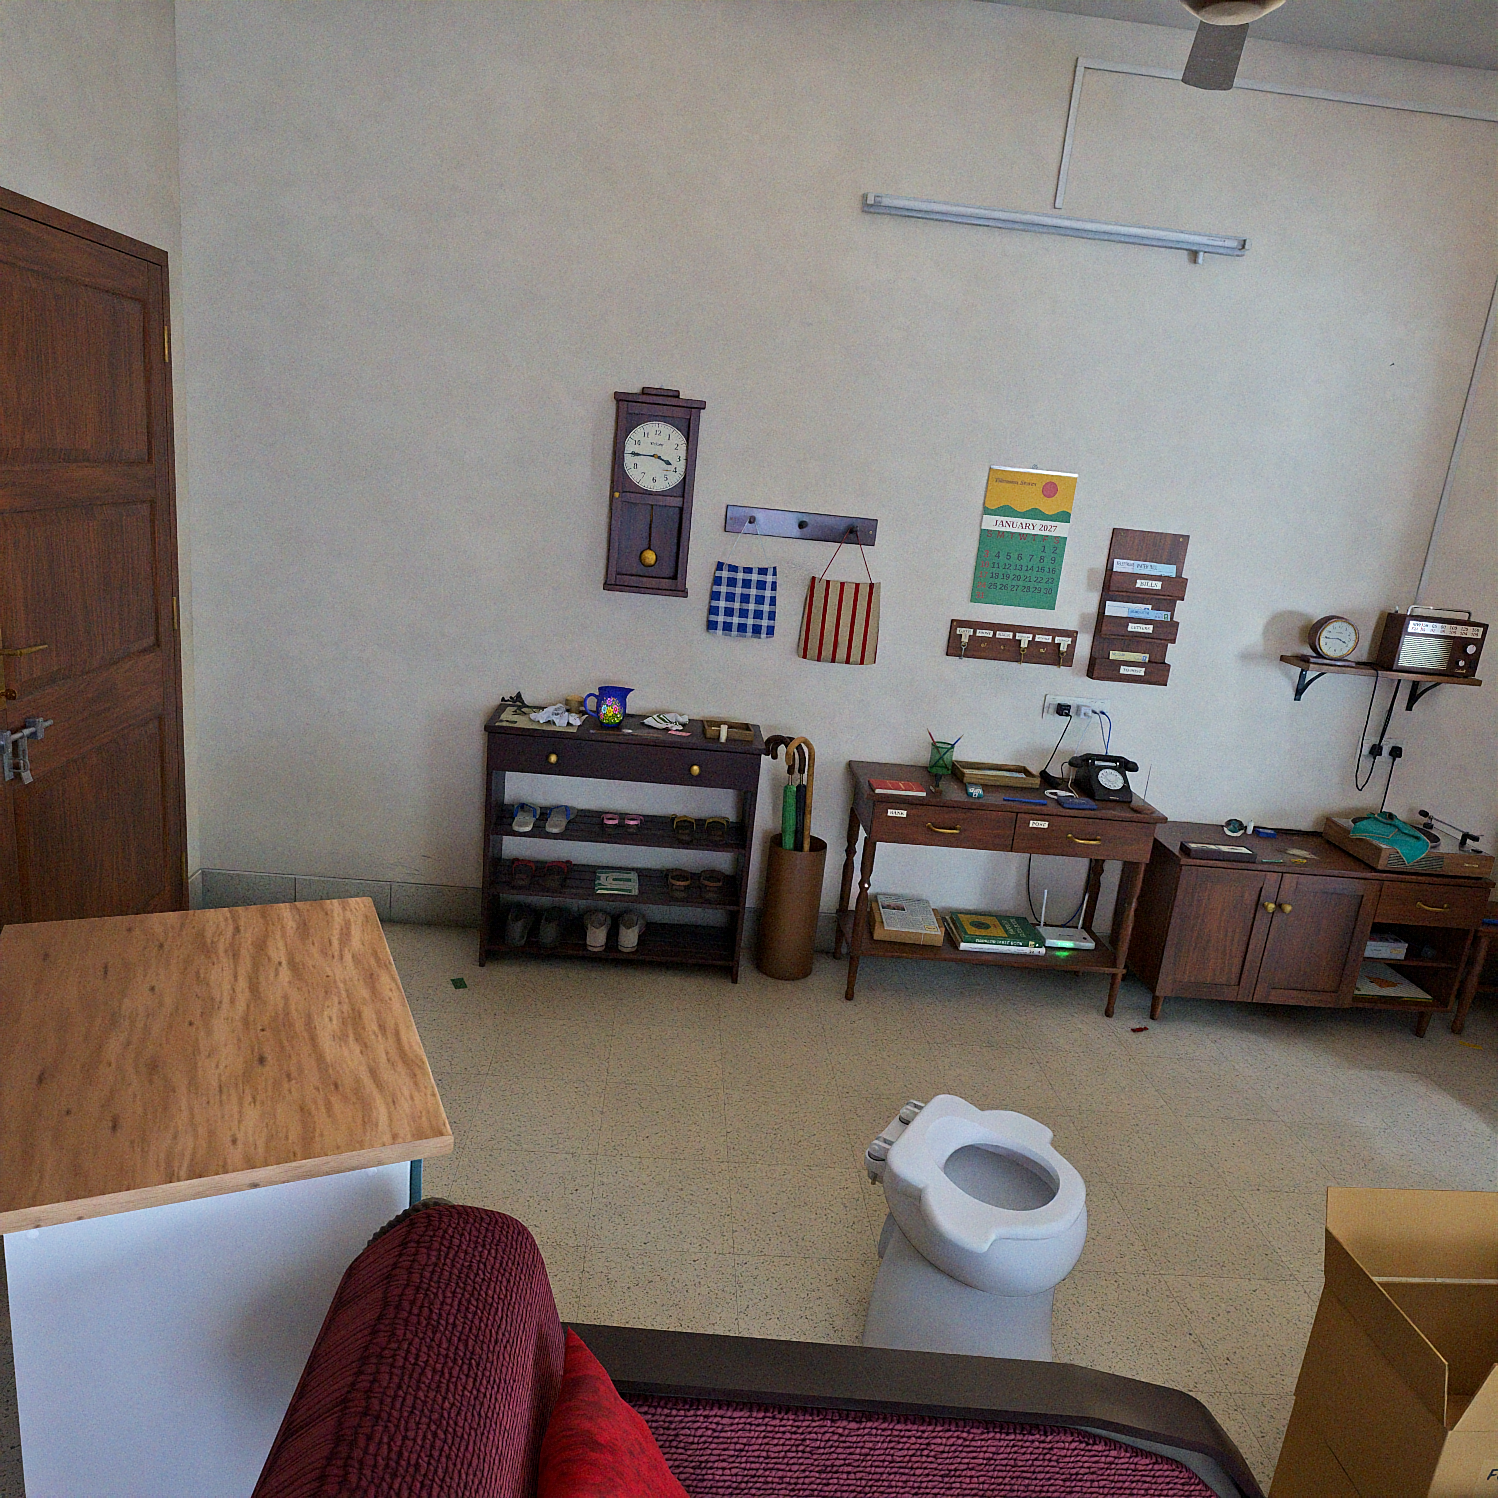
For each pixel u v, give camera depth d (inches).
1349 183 137.48
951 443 143.29
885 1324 87.10
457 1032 129.42
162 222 127.49
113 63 114.35
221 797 150.68
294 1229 54.29
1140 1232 106.39
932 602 148.61
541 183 132.88
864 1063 131.72
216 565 142.62
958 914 155.20
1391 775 158.55
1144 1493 56.27
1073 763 148.63
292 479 140.32
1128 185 136.25
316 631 145.47
